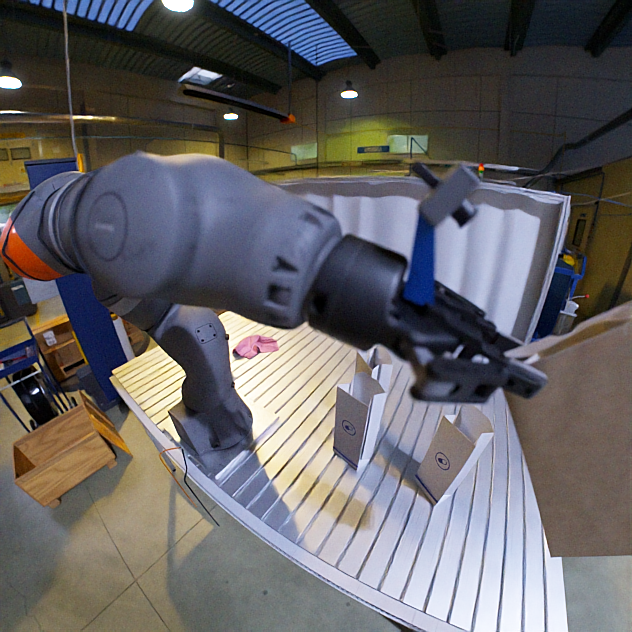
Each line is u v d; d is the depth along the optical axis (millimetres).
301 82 8589
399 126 7554
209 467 630
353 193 1399
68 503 1015
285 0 3910
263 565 938
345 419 613
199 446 655
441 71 5882
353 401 565
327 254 157
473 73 5418
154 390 931
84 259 140
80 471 1126
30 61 3416
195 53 5609
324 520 517
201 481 600
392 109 7398
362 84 7385
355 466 645
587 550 138
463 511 497
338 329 158
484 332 170
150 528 1024
